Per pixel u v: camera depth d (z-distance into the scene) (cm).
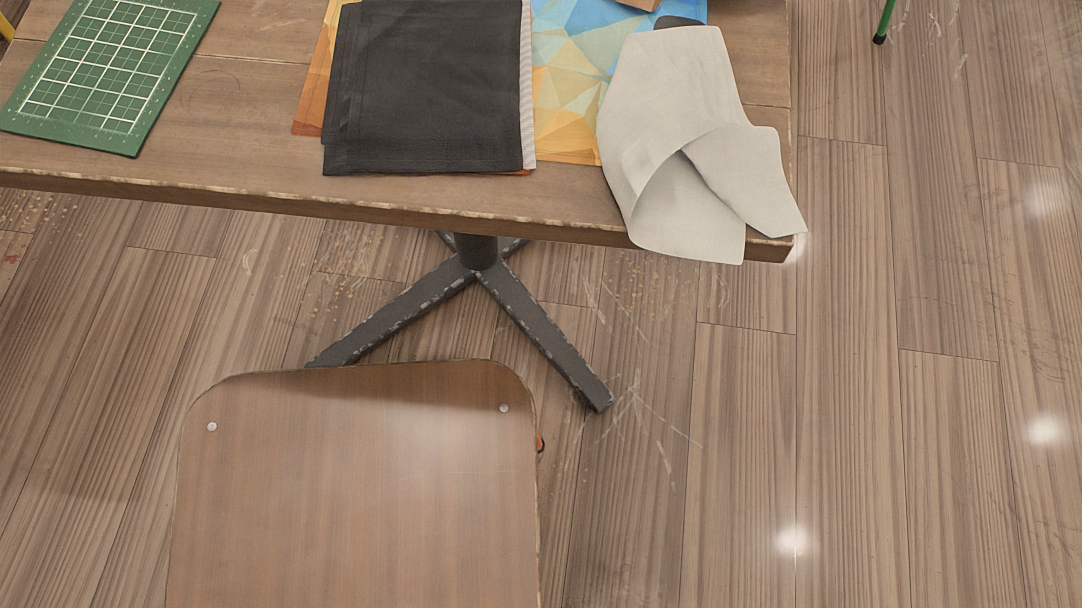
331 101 66.9
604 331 140.8
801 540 125.6
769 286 144.9
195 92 68.0
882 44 170.3
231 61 69.5
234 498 83.0
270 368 137.2
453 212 63.2
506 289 138.0
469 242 130.1
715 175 61.8
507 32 68.7
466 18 70.0
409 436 86.0
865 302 143.7
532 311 136.7
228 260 146.2
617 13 72.2
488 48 68.6
